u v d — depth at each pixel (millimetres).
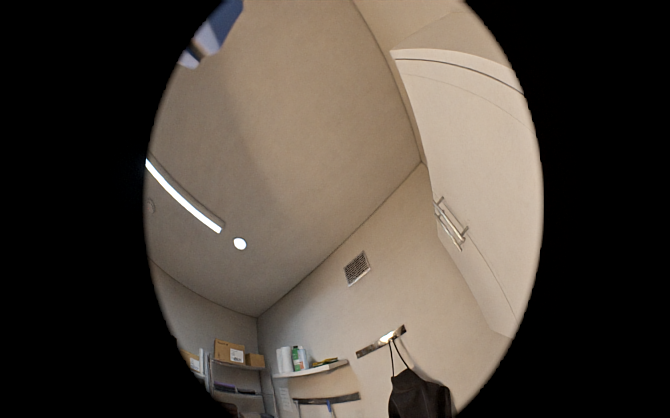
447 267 732
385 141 963
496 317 265
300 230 1136
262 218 958
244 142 663
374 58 644
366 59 639
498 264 210
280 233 1084
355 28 527
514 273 141
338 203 1119
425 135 327
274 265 1259
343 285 1183
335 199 1089
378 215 1259
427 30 171
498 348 270
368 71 681
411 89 255
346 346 910
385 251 1079
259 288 1393
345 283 1180
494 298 266
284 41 474
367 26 529
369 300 985
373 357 760
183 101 354
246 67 469
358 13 477
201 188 655
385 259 1051
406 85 261
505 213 146
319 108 724
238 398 717
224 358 818
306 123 745
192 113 425
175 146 433
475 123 143
